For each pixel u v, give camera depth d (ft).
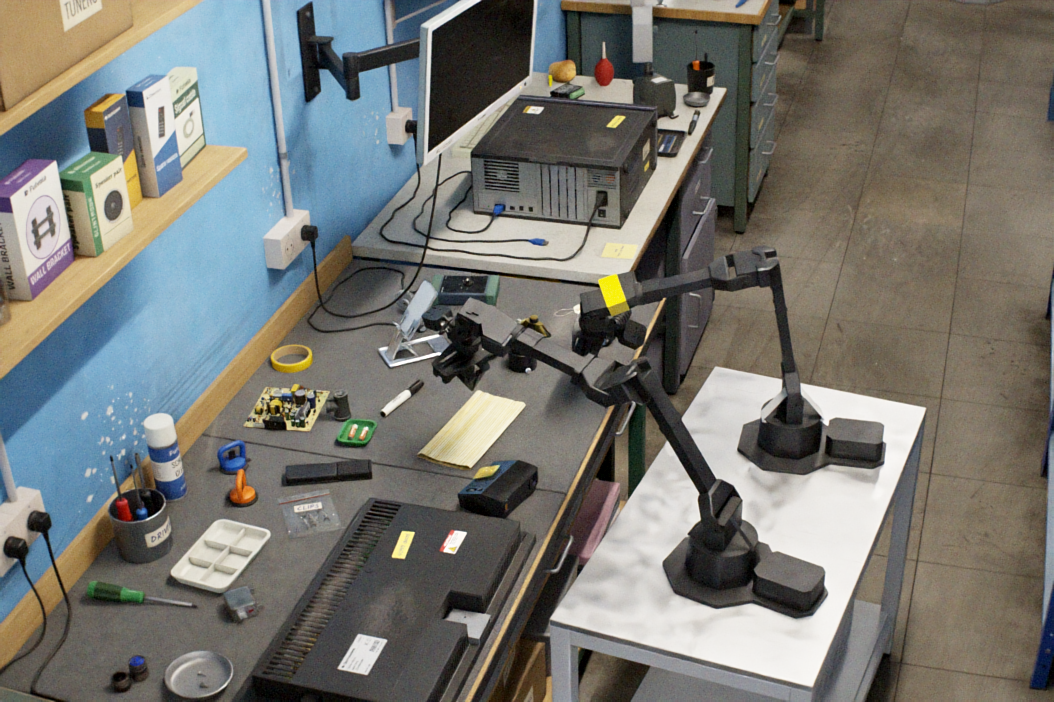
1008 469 13.548
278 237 10.572
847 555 8.978
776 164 19.589
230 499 9.165
